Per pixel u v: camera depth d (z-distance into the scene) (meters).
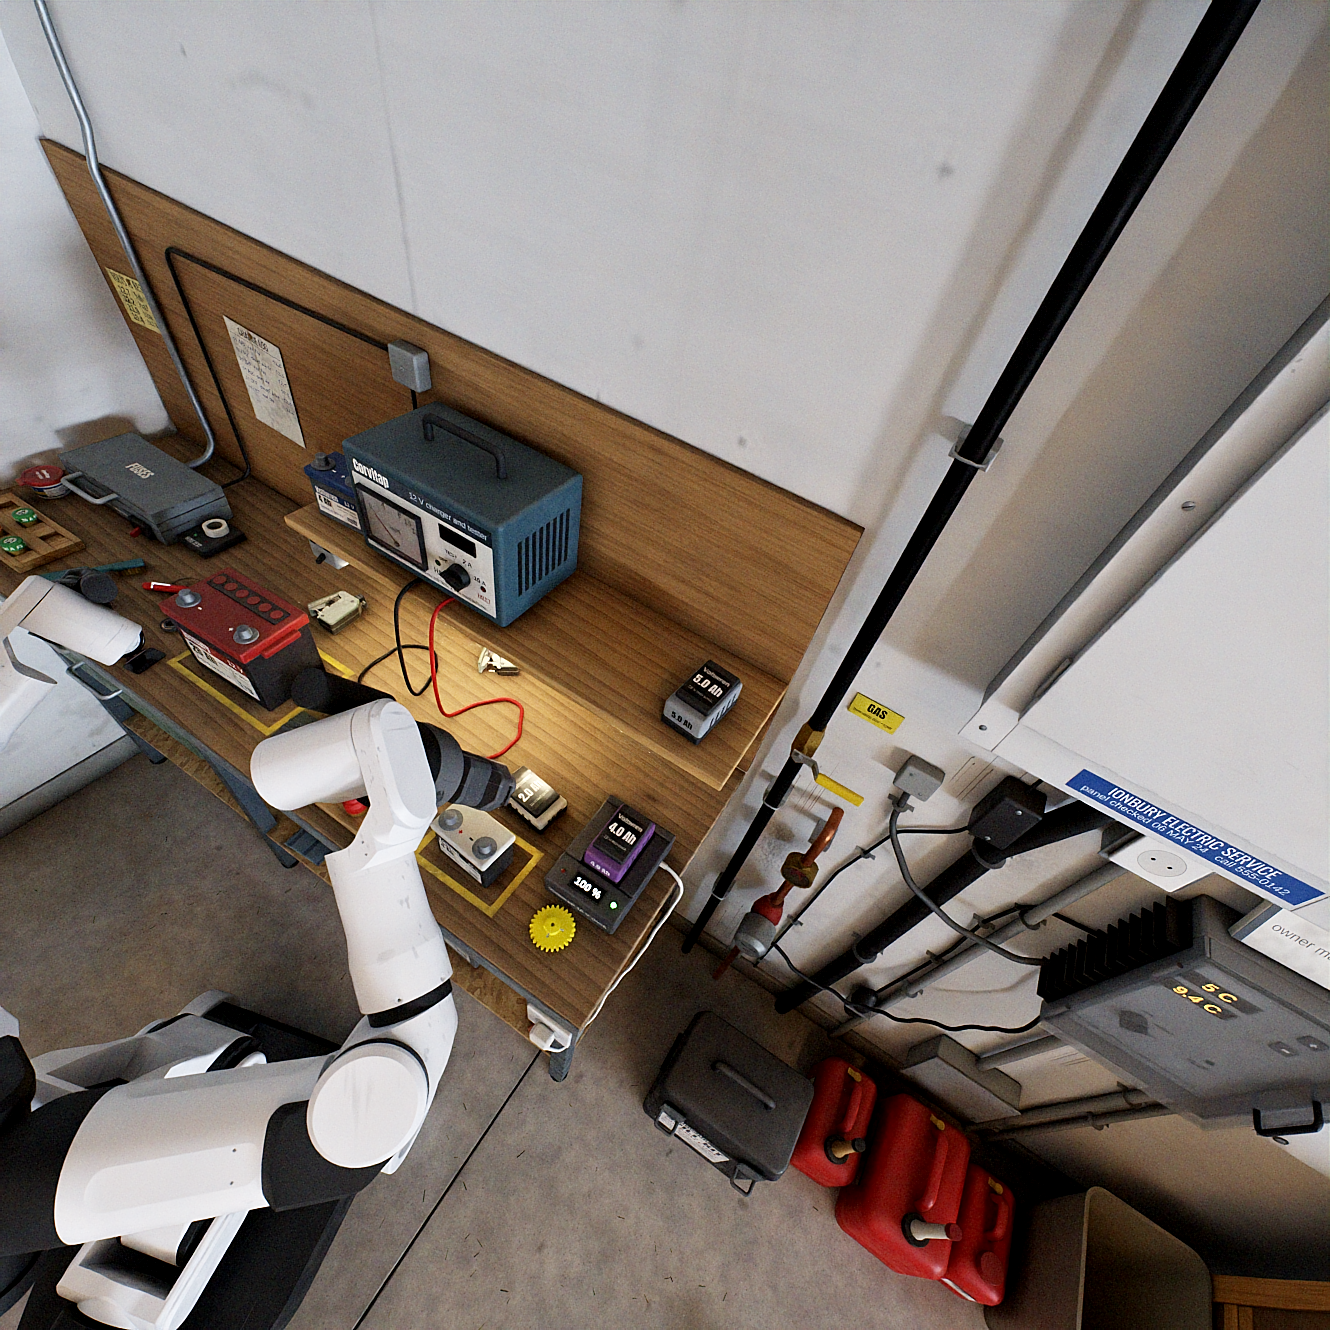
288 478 1.454
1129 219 0.520
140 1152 0.423
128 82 1.003
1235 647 0.562
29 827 1.781
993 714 0.757
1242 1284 1.207
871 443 0.738
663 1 0.593
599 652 0.993
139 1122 0.434
